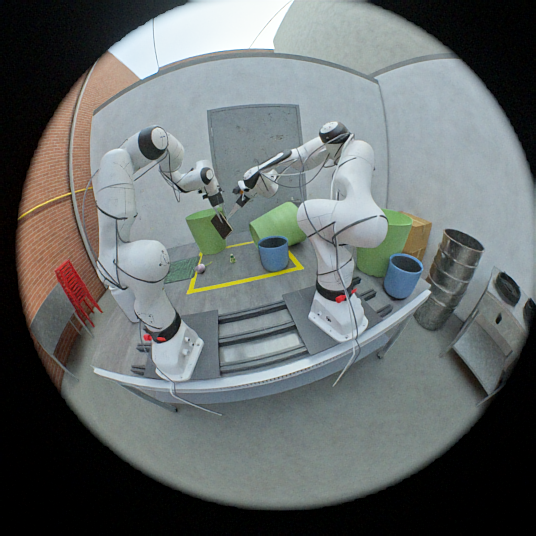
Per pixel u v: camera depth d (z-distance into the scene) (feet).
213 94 3.077
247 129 3.924
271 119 3.932
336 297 1.411
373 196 6.018
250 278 2.724
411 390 1.900
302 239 3.460
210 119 3.475
